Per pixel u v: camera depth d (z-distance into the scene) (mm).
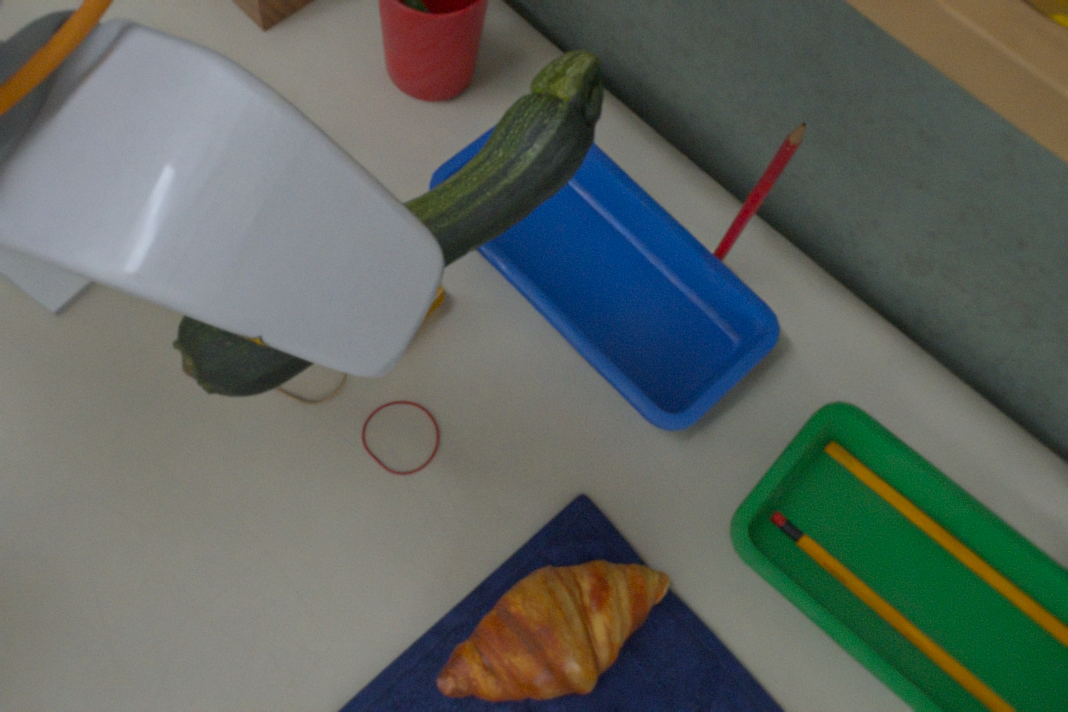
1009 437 630
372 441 581
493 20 714
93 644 522
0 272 594
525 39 711
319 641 534
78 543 541
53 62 212
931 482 577
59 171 210
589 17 698
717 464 600
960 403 636
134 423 569
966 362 660
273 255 203
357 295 218
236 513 556
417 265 228
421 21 600
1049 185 527
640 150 685
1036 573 569
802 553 581
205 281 196
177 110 198
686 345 625
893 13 277
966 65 272
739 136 667
